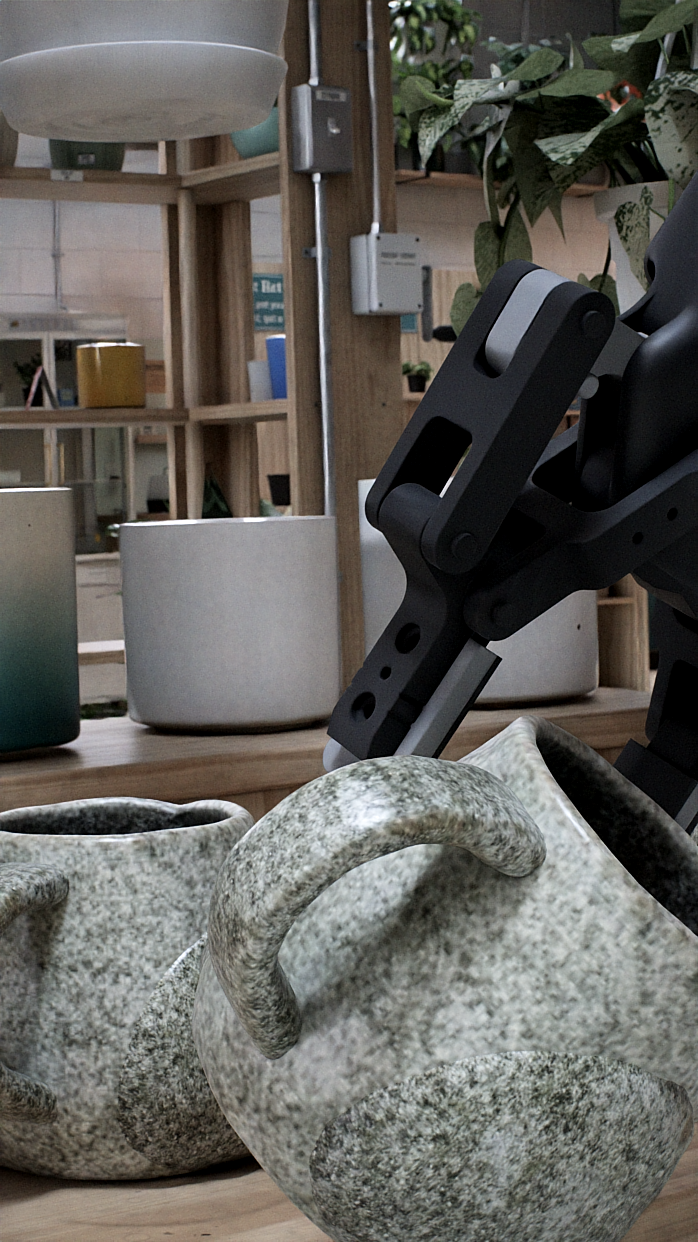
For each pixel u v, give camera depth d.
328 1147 0.423
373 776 0.410
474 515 0.436
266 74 0.820
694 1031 0.429
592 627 1.247
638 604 8.615
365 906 0.434
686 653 0.505
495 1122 0.418
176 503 3.627
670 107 0.940
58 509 1.055
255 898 0.406
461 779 0.418
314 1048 0.425
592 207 12.041
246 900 0.408
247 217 3.604
